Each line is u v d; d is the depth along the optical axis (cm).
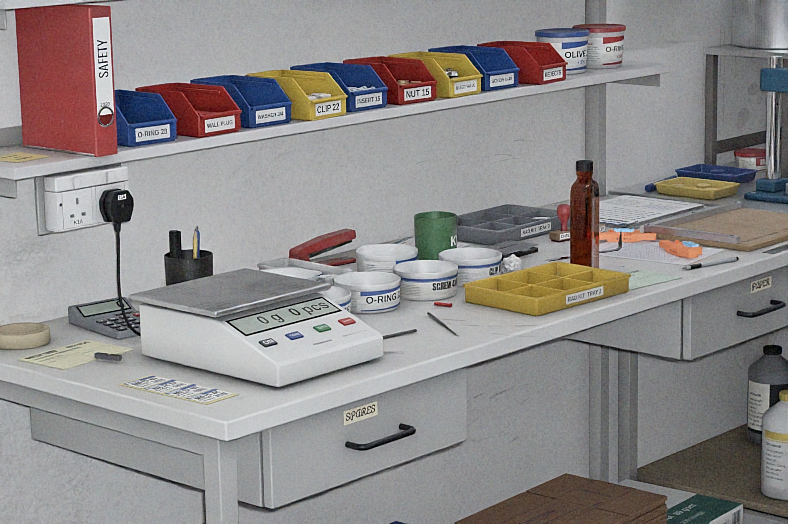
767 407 481.5
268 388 287.1
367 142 387.4
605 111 437.7
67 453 340.3
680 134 469.0
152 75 344.0
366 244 390.9
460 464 422.0
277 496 283.9
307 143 374.9
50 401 301.5
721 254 375.2
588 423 455.6
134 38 339.9
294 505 384.8
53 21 308.7
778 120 432.1
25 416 332.4
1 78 320.1
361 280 342.2
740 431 496.4
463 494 424.1
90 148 307.6
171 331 299.5
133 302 344.7
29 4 295.6
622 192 446.3
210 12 352.3
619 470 462.8
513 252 374.7
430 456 414.1
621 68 416.8
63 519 341.5
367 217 390.2
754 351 506.8
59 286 334.5
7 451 330.5
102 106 306.5
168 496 359.4
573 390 449.5
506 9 414.4
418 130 398.3
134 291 347.1
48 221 304.9
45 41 310.9
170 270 332.9
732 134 486.1
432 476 415.5
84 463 343.4
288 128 339.7
